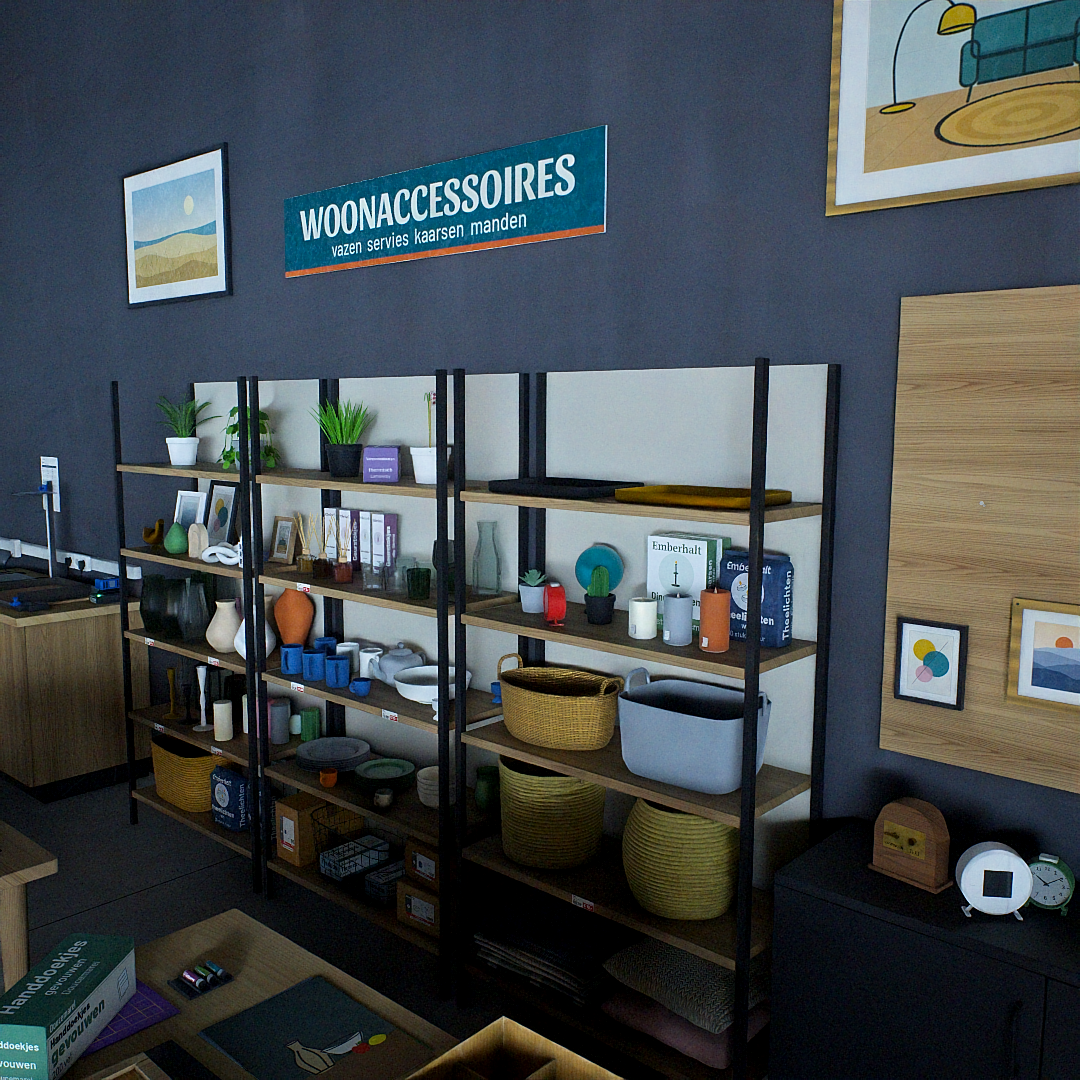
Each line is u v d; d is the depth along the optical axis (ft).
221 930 6.042
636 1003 9.056
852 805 8.667
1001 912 6.870
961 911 7.001
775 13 8.489
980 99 7.442
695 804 8.213
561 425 10.404
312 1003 5.291
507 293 10.771
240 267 14.021
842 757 8.689
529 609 9.923
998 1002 6.564
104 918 12.186
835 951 7.309
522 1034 4.454
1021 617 7.487
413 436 11.924
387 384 12.149
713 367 9.187
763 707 8.577
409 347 11.871
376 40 11.775
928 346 7.825
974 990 6.662
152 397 15.948
